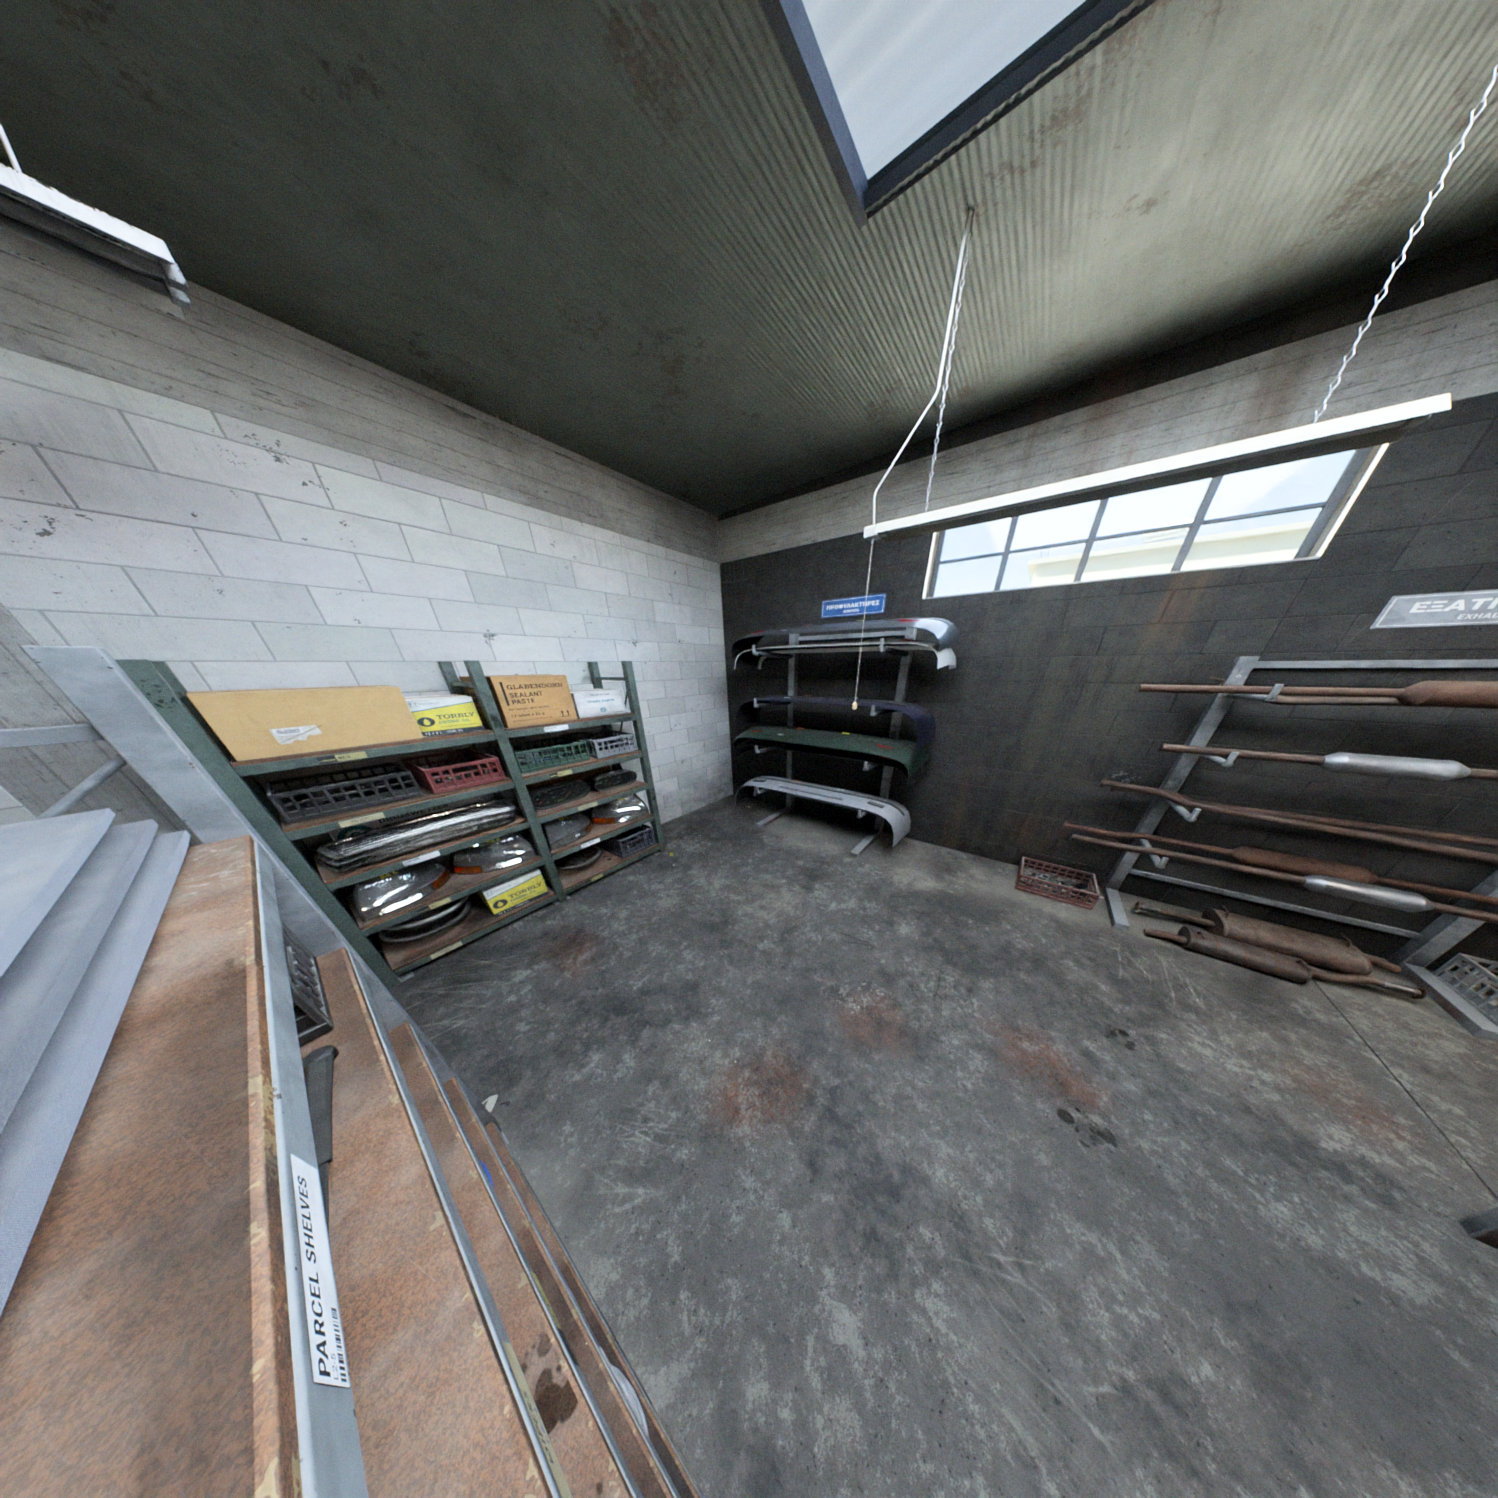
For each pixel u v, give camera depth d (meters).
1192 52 0.783
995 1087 1.309
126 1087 0.245
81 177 0.921
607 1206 1.030
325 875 1.510
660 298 1.261
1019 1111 1.238
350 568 1.579
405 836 1.643
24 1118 0.207
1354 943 1.894
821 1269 0.919
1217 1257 0.932
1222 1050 1.426
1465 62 0.808
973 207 1.038
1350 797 1.718
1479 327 1.195
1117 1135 1.173
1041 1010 1.596
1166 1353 0.803
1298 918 1.977
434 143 0.882
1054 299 1.308
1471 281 1.177
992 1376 0.779
